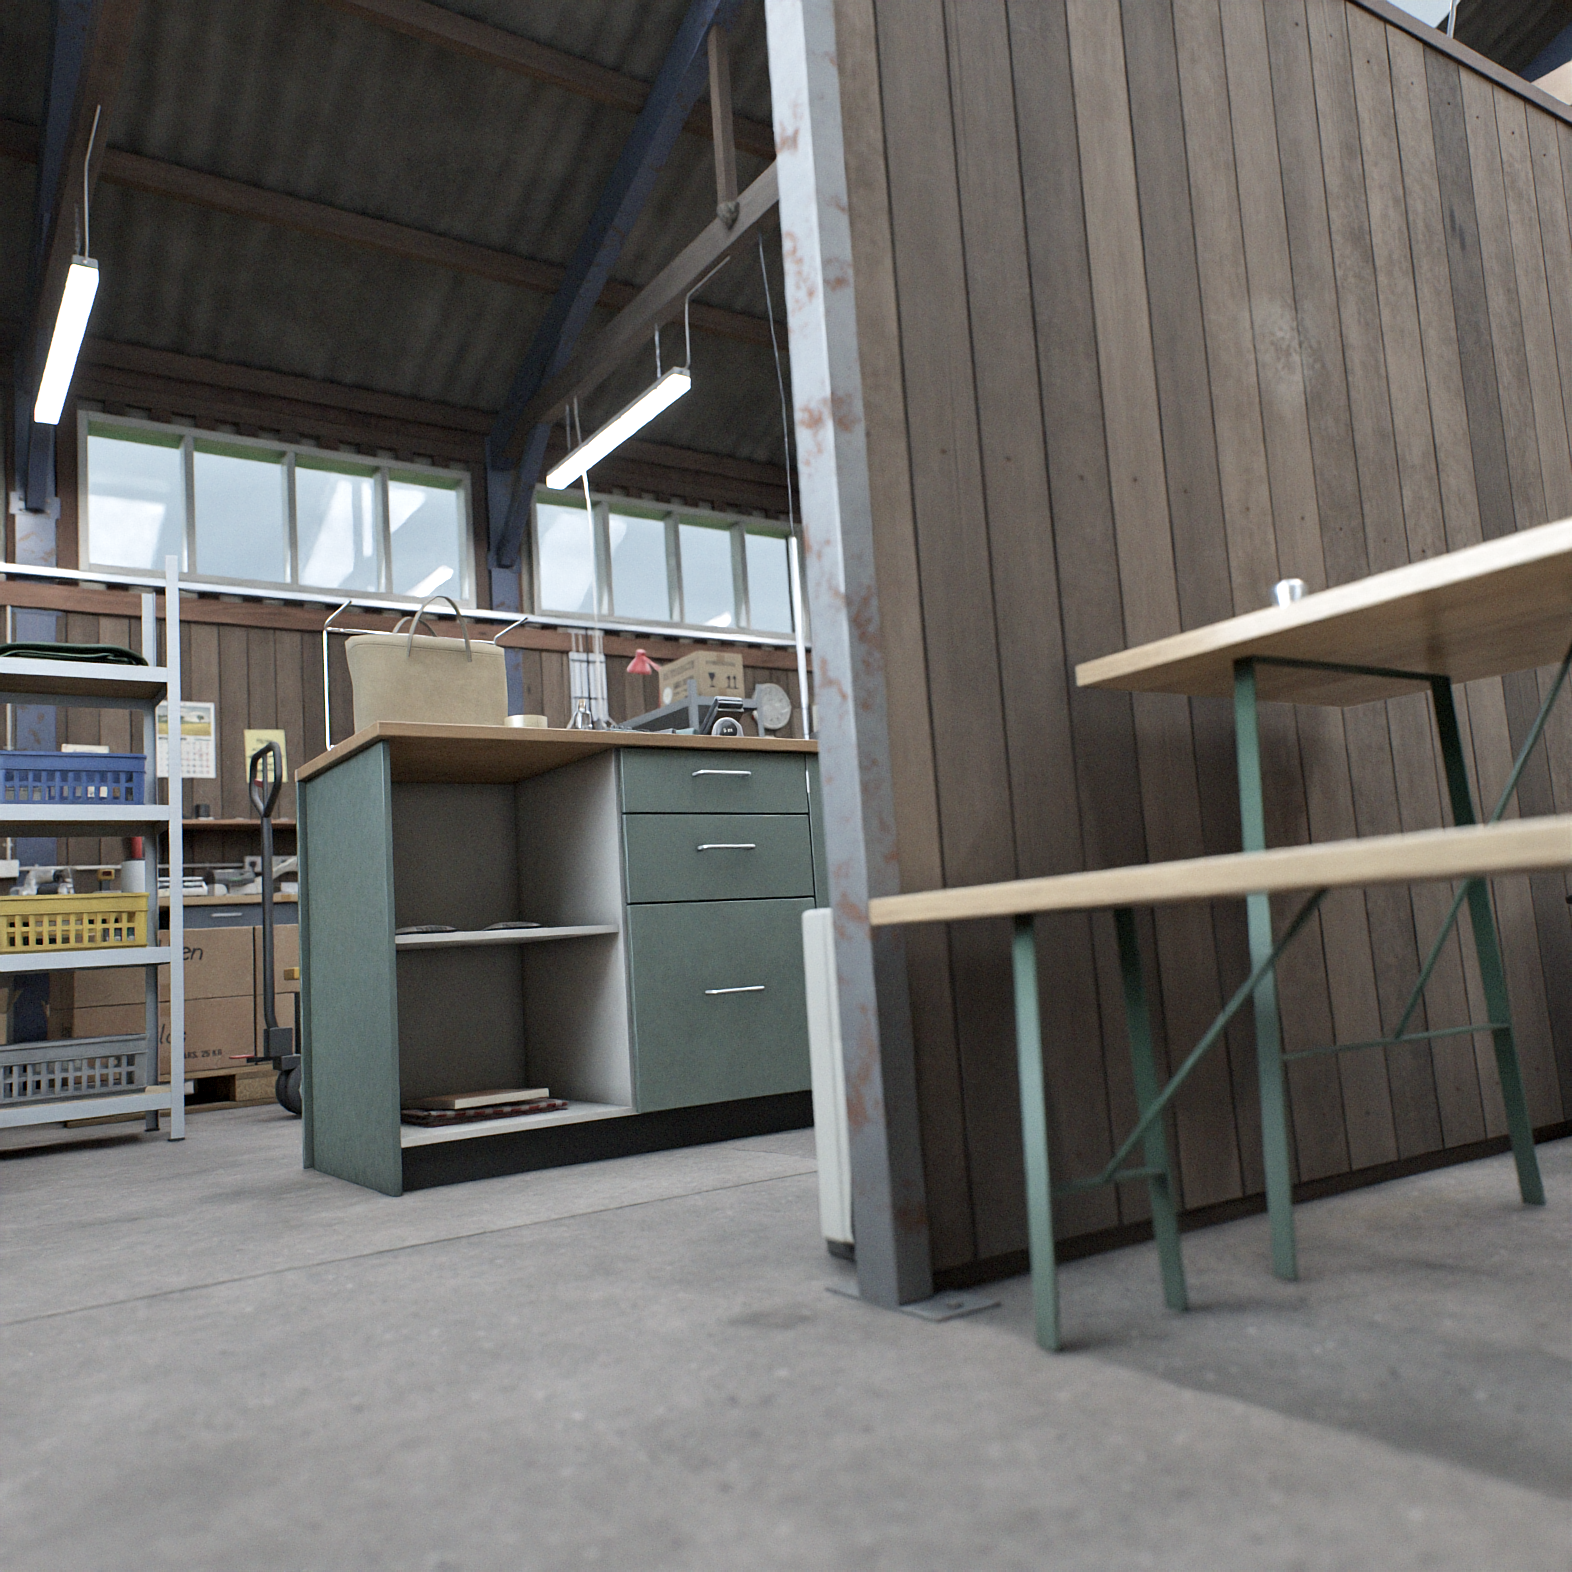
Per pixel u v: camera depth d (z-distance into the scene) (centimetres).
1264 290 218.0
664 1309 157.1
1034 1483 100.2
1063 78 196.5
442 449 841.4
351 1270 191.6
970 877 164.6
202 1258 209.1
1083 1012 172.4
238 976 488.5
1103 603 185.7
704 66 650.8
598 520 904.5
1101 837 178.9
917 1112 154.5
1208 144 214.5
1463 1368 119.9
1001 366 180.8
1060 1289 154.1
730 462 960.9
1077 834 176.5
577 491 890.9
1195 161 212.0
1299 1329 133.7
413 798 325.3
